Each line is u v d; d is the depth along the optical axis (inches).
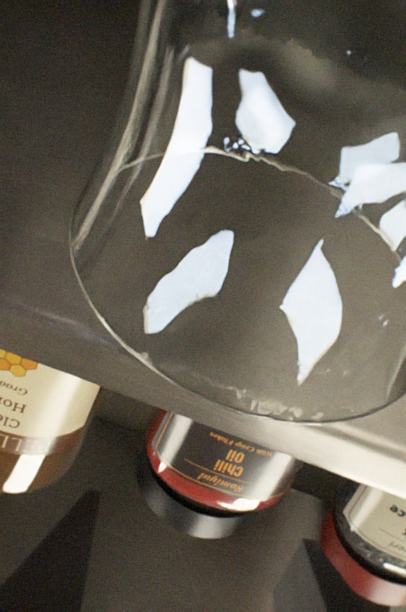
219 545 46.30
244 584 45.59
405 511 34.90
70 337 29.58
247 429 30.34
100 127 34.00
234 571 45.80
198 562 45.60
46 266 30.43
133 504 46.33
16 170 32.11
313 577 6.92
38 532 44.50
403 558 35.90
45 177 32.26
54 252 30.77
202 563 45.63
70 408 34.77
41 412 34.56
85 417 35.63
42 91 34.22
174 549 45.65
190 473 35.32
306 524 47.97
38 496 45.40
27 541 44.16
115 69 35.66
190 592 44.76
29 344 29.88
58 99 34.21
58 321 29.55
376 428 30.25
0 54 34.66
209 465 34.98
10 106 33.50
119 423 48.51
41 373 33.60
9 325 29.63
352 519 36.04
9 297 29.52
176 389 29.96
